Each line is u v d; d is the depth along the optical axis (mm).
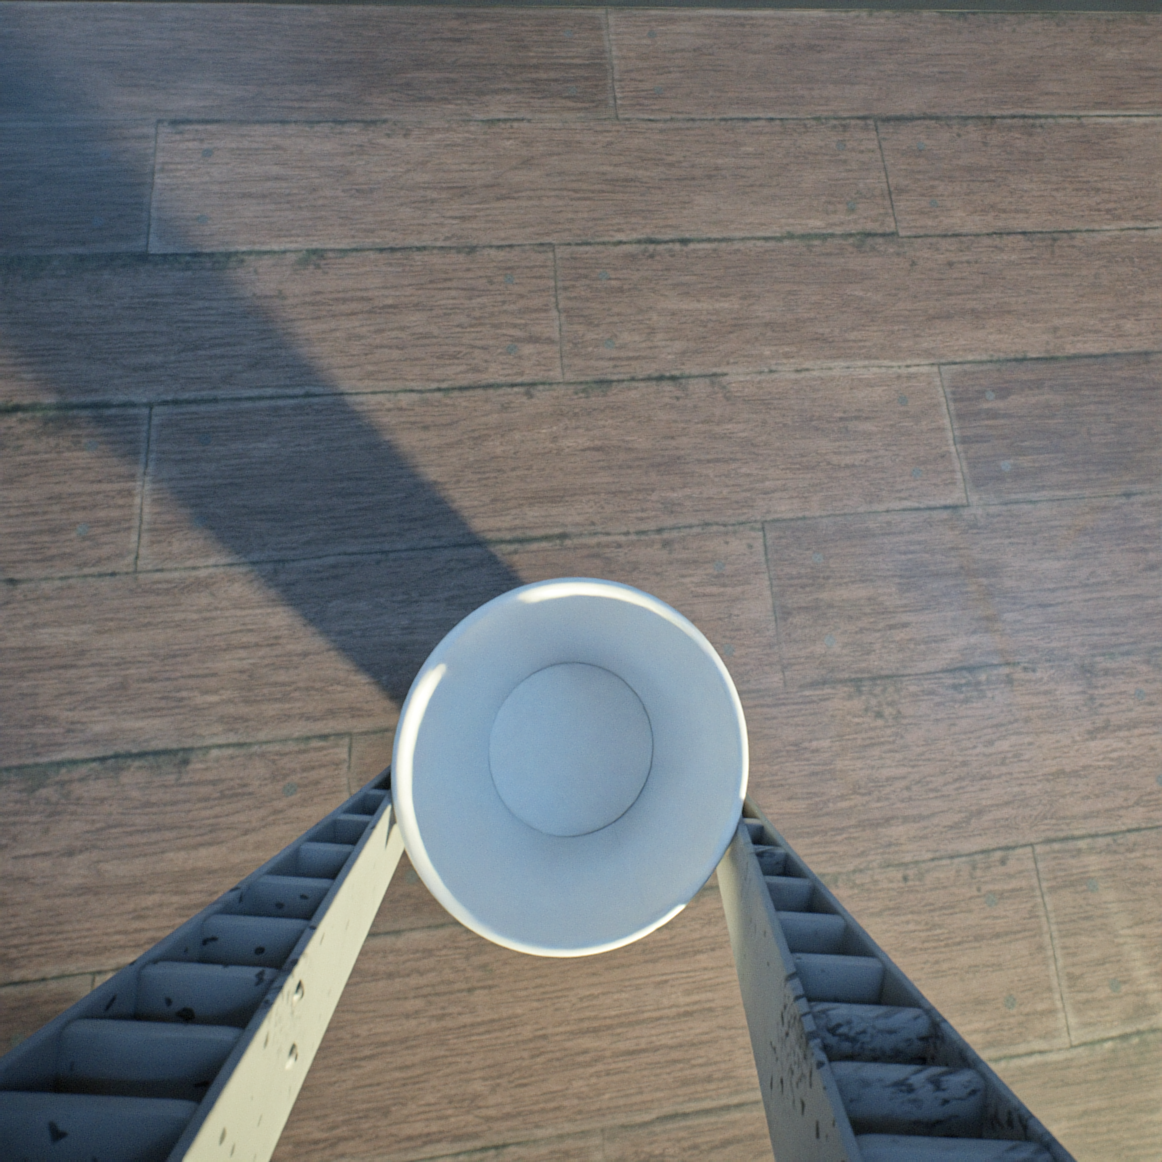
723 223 314
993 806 262
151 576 253
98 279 279
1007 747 268
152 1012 113
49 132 293
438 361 284
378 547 263
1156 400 313
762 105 332
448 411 279
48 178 288
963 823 259
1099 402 310
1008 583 284
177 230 288
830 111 335
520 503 273
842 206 322
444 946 233
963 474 294
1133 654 282
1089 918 255
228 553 258
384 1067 223
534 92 322
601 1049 230
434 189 304
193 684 245
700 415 290
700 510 279
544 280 298
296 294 286
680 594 270
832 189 324
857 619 274
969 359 309
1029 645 279
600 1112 226
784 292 308
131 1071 101
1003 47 356
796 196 321
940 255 321
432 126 312
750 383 295
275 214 294
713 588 272
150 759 238
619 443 283
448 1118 221
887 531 285
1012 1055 241
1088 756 270
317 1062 222
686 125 325
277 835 236
